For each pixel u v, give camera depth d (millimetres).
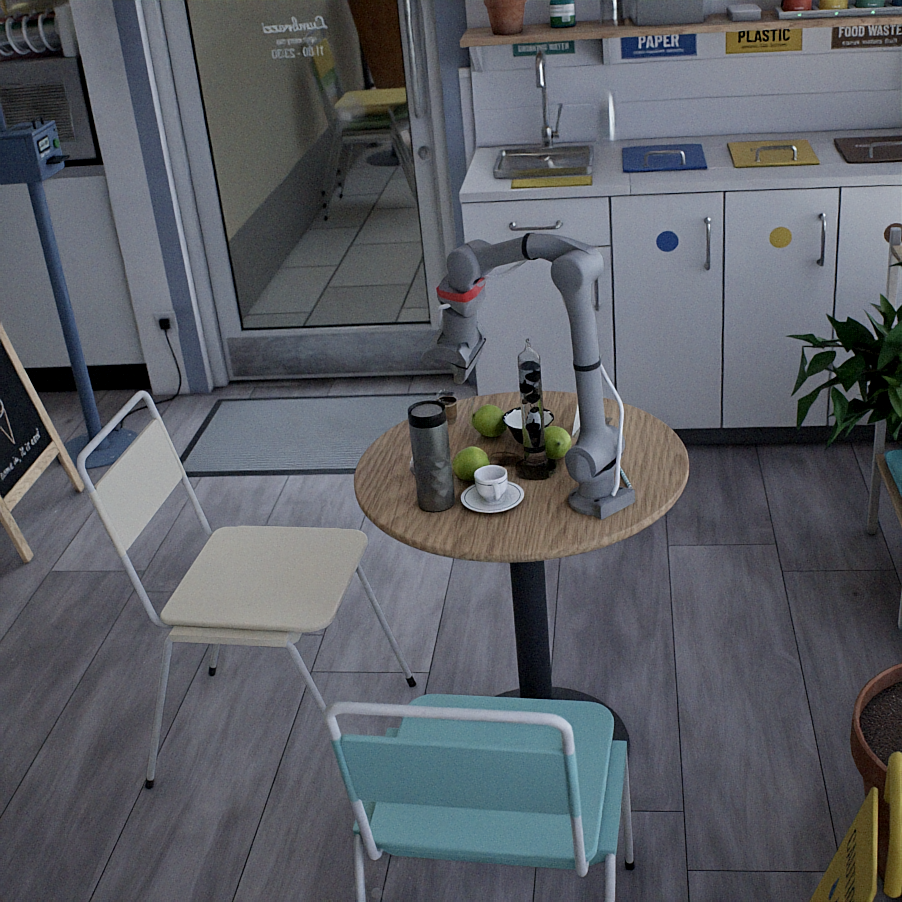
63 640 3285
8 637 3318
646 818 2538
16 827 2661
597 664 3007
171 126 4217
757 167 3568
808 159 3565
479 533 2191
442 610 3266
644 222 3566
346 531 2772
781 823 2490
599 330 3746
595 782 2000
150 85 4103
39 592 3508
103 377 4737
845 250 3535
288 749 2825
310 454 4119
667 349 3750
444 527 2219
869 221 3485
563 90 3924
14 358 3821
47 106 4240
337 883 2451
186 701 3012
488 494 2248
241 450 4190
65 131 4280
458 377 2395
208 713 2964
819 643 3001
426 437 2194
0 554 3717
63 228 4452
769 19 3582
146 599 2526
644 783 2630
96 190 4366
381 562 3500
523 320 3758
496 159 3883
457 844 1905
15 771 2827
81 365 4136
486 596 3306
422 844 1911
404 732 2150
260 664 3121
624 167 3638
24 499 4020
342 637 3196
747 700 2839
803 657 2959
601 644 3076
